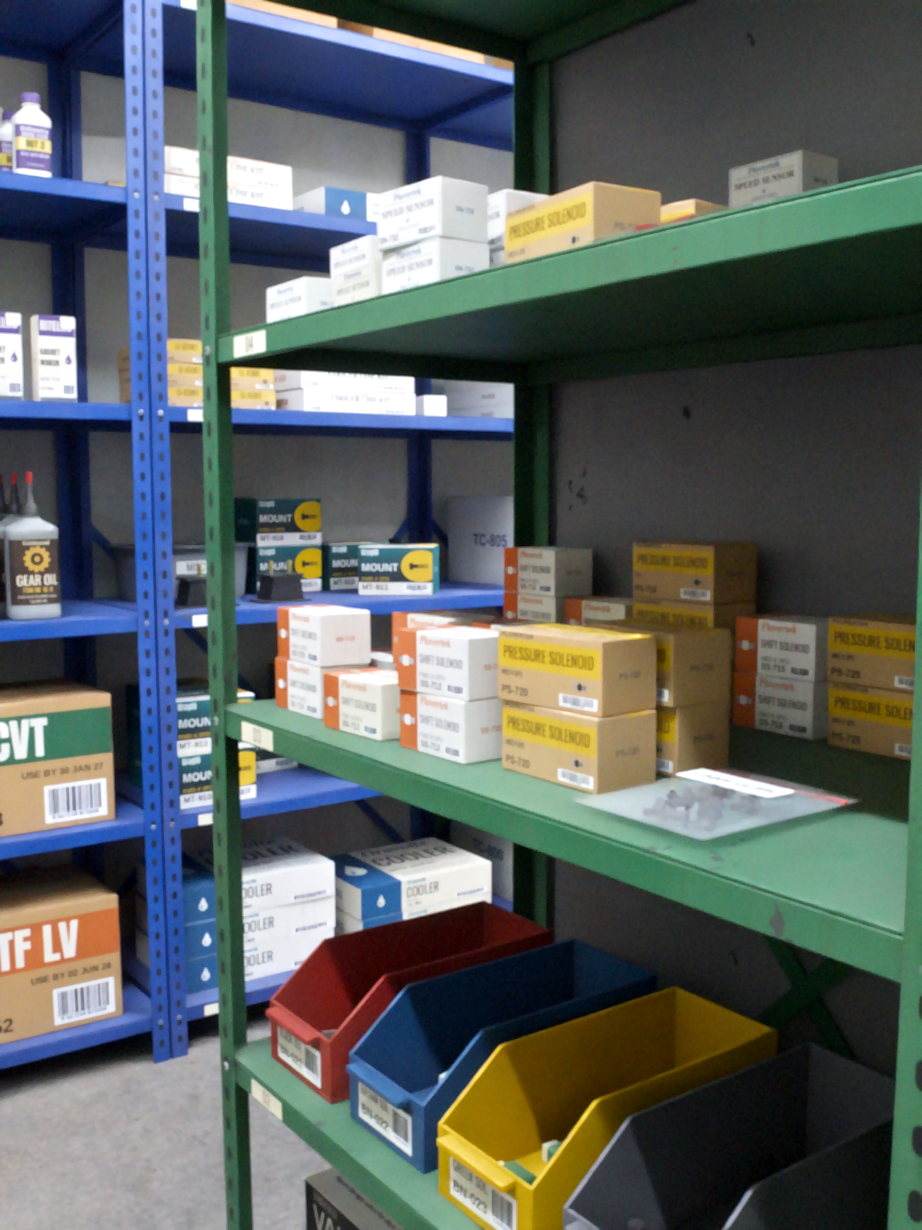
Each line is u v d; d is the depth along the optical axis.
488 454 3.369
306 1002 1.395
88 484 2.716
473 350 1.422
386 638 3.225
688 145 1.357
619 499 1.486
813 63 1.214
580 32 1.447
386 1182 1.124
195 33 2.488
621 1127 0.995
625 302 1.058
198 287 2.840
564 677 0.976
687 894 0.782
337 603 2.593
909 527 1.163
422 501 3.220
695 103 1.344
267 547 2.817
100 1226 1.878
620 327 1.221
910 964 0.645
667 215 0.963
